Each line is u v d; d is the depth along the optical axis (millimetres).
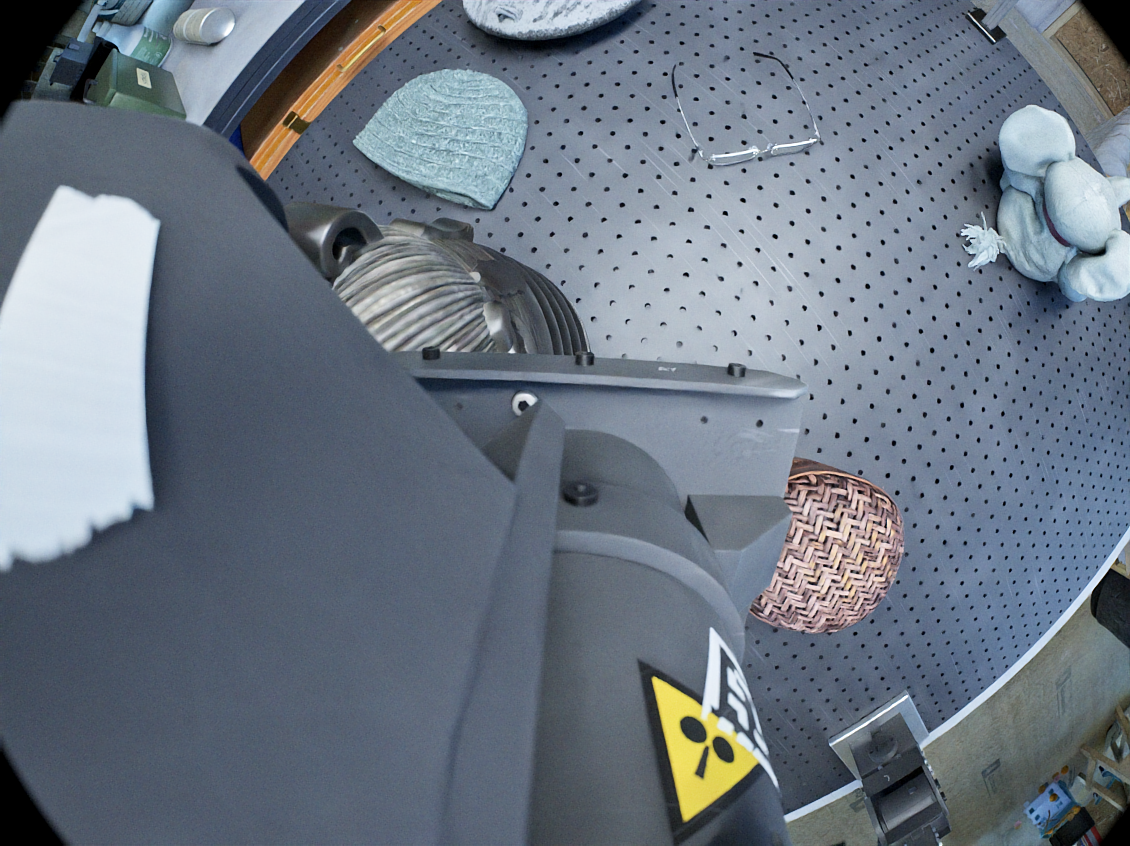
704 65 389
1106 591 889
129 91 259
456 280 220
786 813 497
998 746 1164
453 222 287
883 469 417
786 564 323
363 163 482
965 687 418
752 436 111
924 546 416
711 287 429
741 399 108
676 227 427
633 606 54
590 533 63
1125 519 323
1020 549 384
